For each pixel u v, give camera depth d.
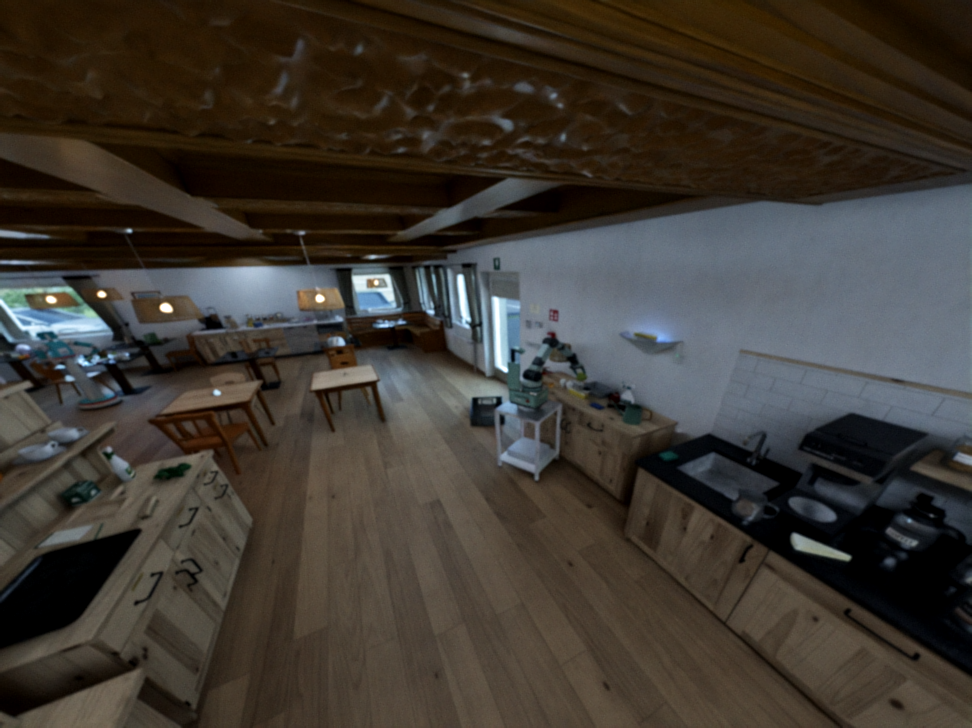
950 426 1.168
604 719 1.287
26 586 1.149
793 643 1.288
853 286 1.301
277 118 0.421
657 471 1.674
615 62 0.339
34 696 0.993
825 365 1.438
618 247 2.279
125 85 0.360
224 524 1.915
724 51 0.344
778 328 1.563
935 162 0.757
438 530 2.235
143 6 0.256
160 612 1.281
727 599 1.505
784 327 1.540
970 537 1.194
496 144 0.560
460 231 3.408
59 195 1.406
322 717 1.318
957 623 0.945
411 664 1.485
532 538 2.147
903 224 1.150
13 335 5.519
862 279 1.273
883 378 1.282
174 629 1.325
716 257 1.726
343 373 3.791
